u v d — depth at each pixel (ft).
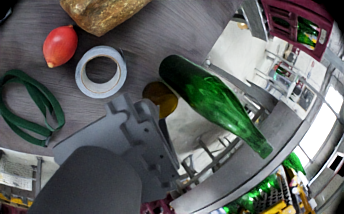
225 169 2.408
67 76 0.620
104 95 0.760
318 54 0.524
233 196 2.004
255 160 1.927
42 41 0.336
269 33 1.350
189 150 8.816
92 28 0.415
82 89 0.637
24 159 2.024
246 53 4.619
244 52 4.501
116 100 0.189
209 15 0.801
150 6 0.586
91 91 0.684
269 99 2.265
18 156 1.744
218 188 2.419
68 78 0.634
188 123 6.059
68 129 0.878
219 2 0.713
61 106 0.717
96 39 0.584
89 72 0.711
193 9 0.714
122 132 0.190
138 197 0.177
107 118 0.179
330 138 5.828
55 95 0.633
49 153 0.861
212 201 2.435
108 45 0.661
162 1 0.585
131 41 0.726
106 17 0.387
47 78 0.516
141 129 0.209
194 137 7.618
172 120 5.227
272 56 6.361
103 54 0.576
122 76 0.743
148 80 1.032
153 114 0.264
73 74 0.642
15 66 0.249
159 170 0.223
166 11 0.659
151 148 0.223
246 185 1.864
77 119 0.883
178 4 0.643
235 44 3.907
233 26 3.212
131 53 0.791
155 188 0.238
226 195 2.307
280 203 1.443
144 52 0.836
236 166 2.225
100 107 0.952
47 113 0.655
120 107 0.193
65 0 0.207
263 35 1.414
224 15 0.842
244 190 1.862
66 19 0.360
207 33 0.943
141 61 0.878
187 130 6.499
